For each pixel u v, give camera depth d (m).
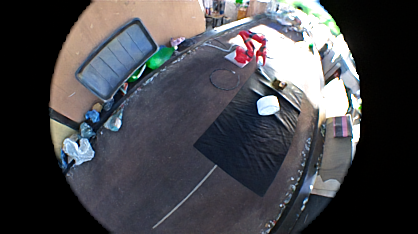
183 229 0.263
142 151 0.416
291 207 0.257
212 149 0.431
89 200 0.250
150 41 0.512
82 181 0.290
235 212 0.302
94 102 0.444
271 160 0.399
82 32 0.216
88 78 0.345
